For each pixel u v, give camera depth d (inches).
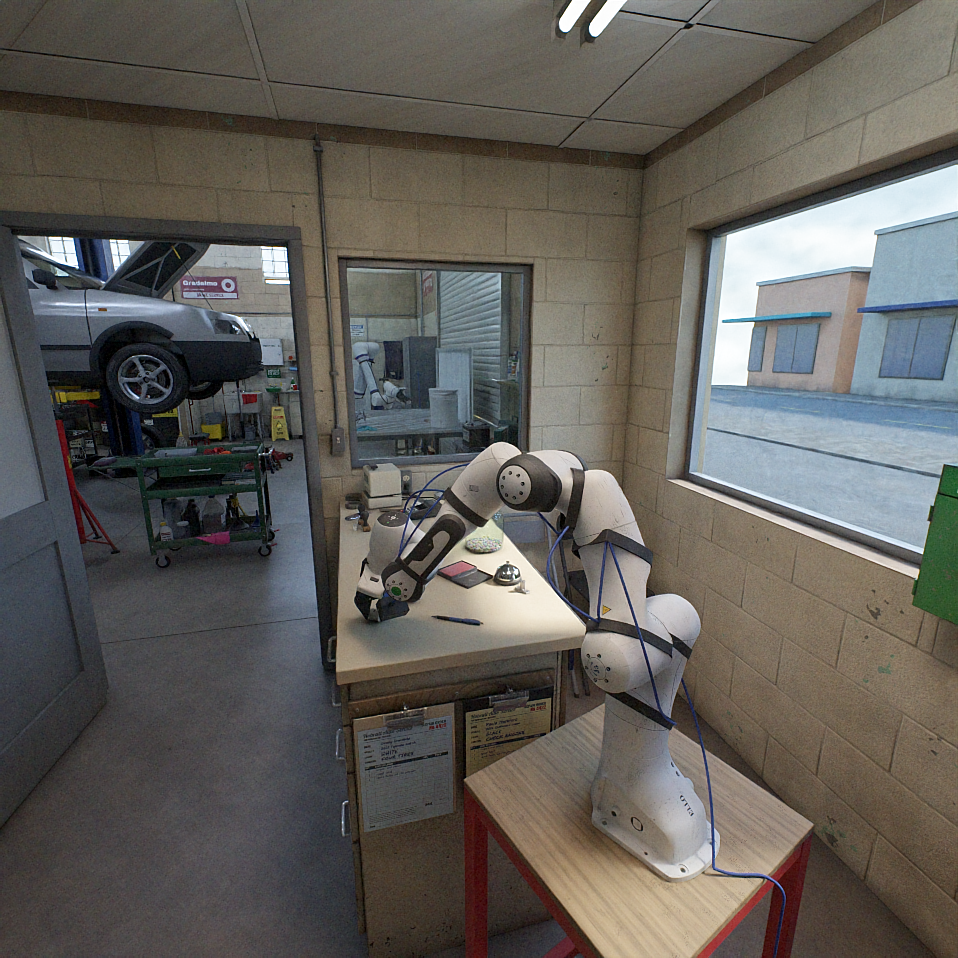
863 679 60.26
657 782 33.78
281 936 56.59
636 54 63.25
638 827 33.77
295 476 264.76
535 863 32.73
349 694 46.39
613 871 32.22
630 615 31.63
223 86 70.55
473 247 91.98
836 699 63.87
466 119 80.76
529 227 93.57
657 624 32.49
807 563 66.67
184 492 148.32
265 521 157.19
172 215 79.89
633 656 30.42
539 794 37.78
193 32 58.73
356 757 45.69
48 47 61.69
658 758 34.13
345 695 46.17
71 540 85.85
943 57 48.78
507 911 56.14
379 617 51.37
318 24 57.26
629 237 98.62
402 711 45.80
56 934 57.01
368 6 54.31
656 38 60.06
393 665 44.91
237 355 196.34
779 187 67.35
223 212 81.44
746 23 57.48
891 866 58.51
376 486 87.60
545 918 57.83
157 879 62.78
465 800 39.35
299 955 54.82
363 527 77.47
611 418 106.62
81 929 57.47
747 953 54.88
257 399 362.25
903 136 52.51
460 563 64.44
